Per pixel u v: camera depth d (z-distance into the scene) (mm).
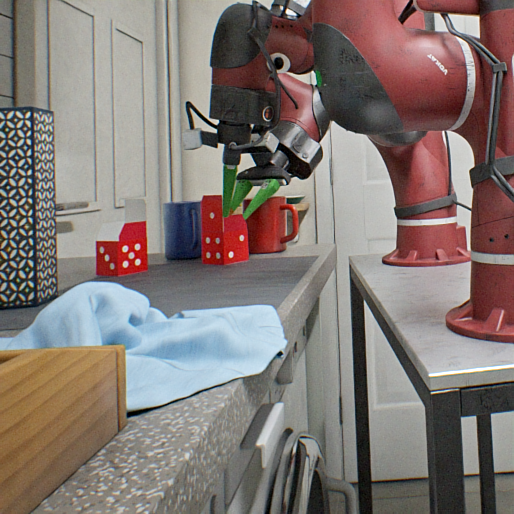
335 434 2145
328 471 2135
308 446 918
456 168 2233
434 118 824
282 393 949
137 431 344
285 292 730
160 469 297
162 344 446
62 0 1502
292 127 1141
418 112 804
